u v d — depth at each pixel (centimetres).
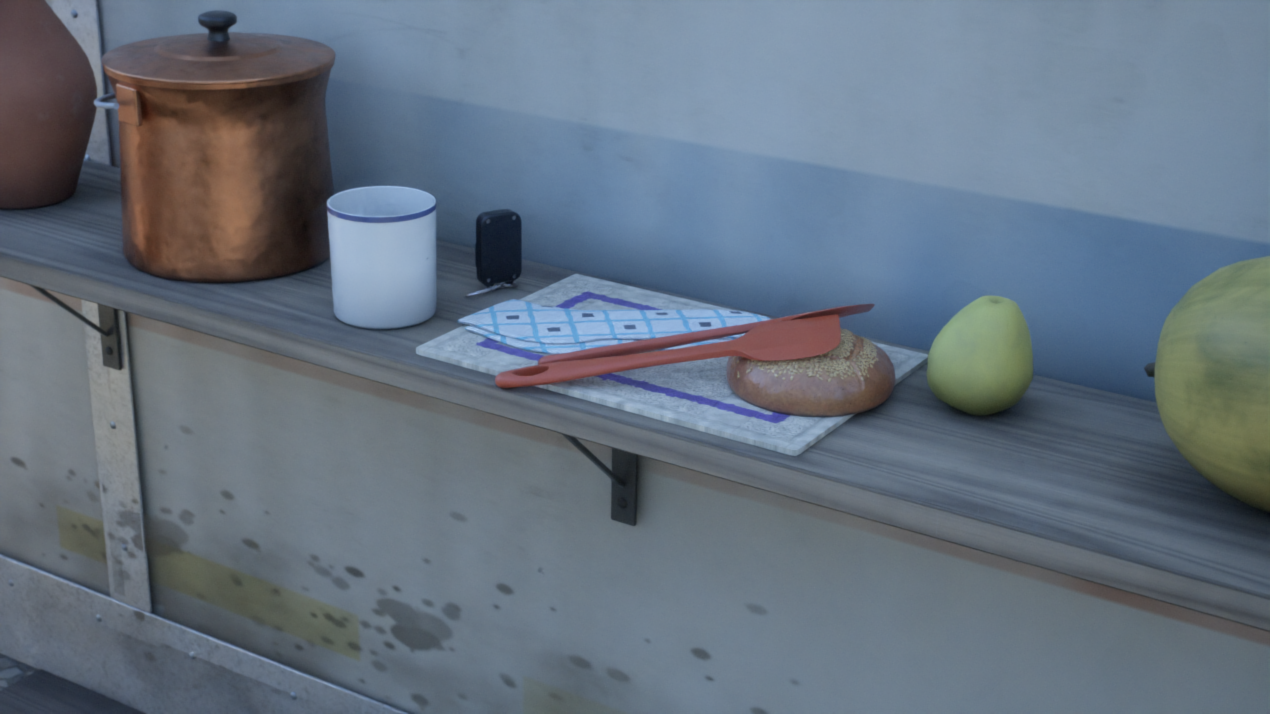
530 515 161.3
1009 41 124.4
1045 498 111.1
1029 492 111.9
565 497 158.5
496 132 150.1
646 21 139.2
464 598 168.9
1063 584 135.4
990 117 126.8
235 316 137.8
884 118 131.1
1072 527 107.5
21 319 191.6
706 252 142.9
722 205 140.7
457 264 150.0
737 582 151.6
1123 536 106.6
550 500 159.5
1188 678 132.3
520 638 166.6
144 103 140.5
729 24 135.4
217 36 144.9
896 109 130.4
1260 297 102.9
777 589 149.6
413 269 134.5
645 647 159.0
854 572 145.1
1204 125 119.2
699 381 126.4
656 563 155.4
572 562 160.4
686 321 135.8
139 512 189.8
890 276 135.0
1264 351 101.3
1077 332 128.5
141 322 181.3
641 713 161.5
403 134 155.5
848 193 134.6
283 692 186.0
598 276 147.9
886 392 122.9
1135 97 121.0
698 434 119.0
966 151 128.6
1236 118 118.0
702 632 155.1
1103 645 135.2
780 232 138.8
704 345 124.3
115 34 170.7
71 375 190.0
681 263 144.5
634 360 124.1
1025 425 121.4
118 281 144.5
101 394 187.2
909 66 128.9
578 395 124.2
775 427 119.3
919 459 116.0
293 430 174.2
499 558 164.9
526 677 167.7
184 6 164.9
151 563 192.8
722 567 151.9
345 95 157.7
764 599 150.6
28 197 160.8
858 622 146.4
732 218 140.6
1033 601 137.2
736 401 123.2
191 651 192.1
